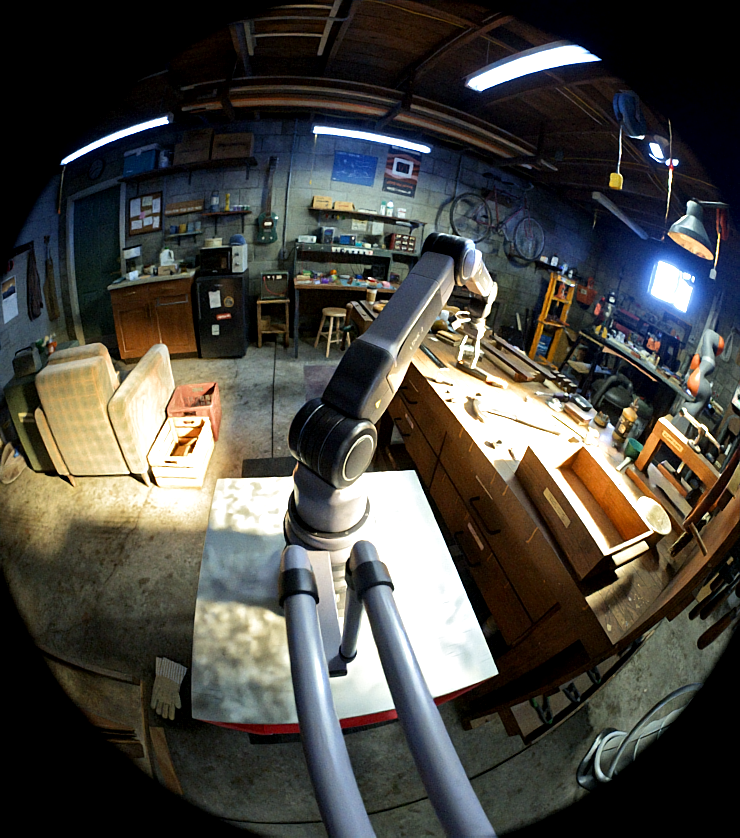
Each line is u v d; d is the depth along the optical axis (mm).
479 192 3189
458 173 2986
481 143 1867
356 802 57
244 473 1750
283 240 2973
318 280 2817
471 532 911
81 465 1197
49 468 1261
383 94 1318
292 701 381
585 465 688
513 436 843
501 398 1031
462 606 576
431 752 77
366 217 3085
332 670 299
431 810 504
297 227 2938
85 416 1082
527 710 574
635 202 2177
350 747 722
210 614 474
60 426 1034
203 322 2643
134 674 692
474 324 765
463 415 896
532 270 4022
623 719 668
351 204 2798
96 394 1064
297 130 2295
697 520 338
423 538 716
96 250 2173
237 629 466
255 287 3166
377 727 800
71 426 1069
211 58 843
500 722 810
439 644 504
